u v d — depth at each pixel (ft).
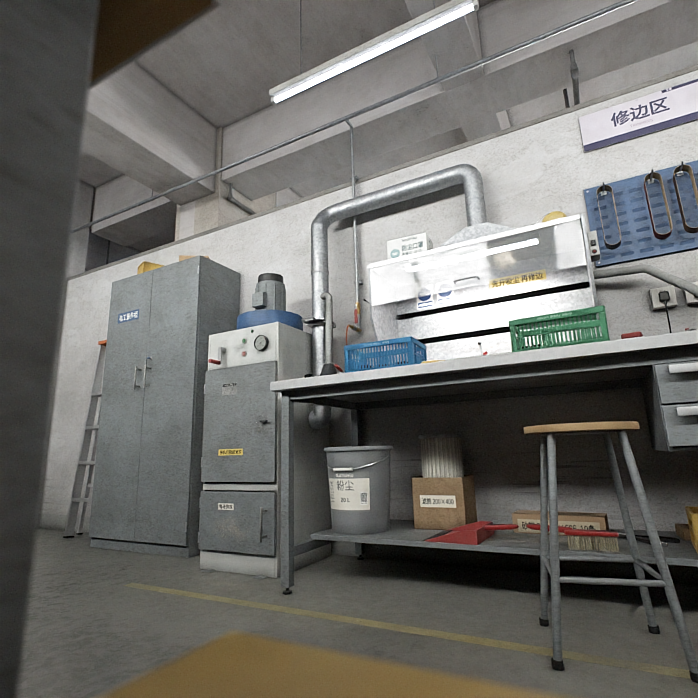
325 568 7.241
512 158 8.031
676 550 4.864
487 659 3.950
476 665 3.847
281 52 10.486
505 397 7.136
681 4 7.860
